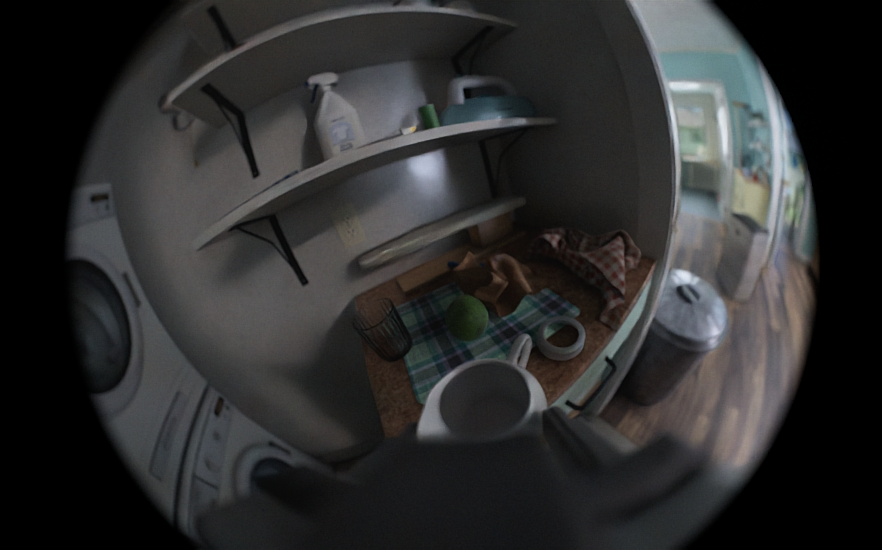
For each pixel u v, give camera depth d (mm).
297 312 540
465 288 414
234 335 450
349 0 256
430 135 318
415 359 332
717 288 735
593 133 358
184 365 297
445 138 361
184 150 233
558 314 321
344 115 369
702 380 427
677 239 1463
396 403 263
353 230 546
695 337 330
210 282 383
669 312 459
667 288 532
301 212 475
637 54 142
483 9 328
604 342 241
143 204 176
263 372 522
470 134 390
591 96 304
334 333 611
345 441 774
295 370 578
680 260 1217
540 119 400
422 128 541
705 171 1962
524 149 581
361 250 579
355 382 697
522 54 370
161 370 184
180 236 297
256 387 517
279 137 384
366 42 292
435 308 444
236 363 466
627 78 197
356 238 558
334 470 724
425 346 354
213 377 418
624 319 267
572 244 433
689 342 346
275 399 563
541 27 266
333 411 692
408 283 552
